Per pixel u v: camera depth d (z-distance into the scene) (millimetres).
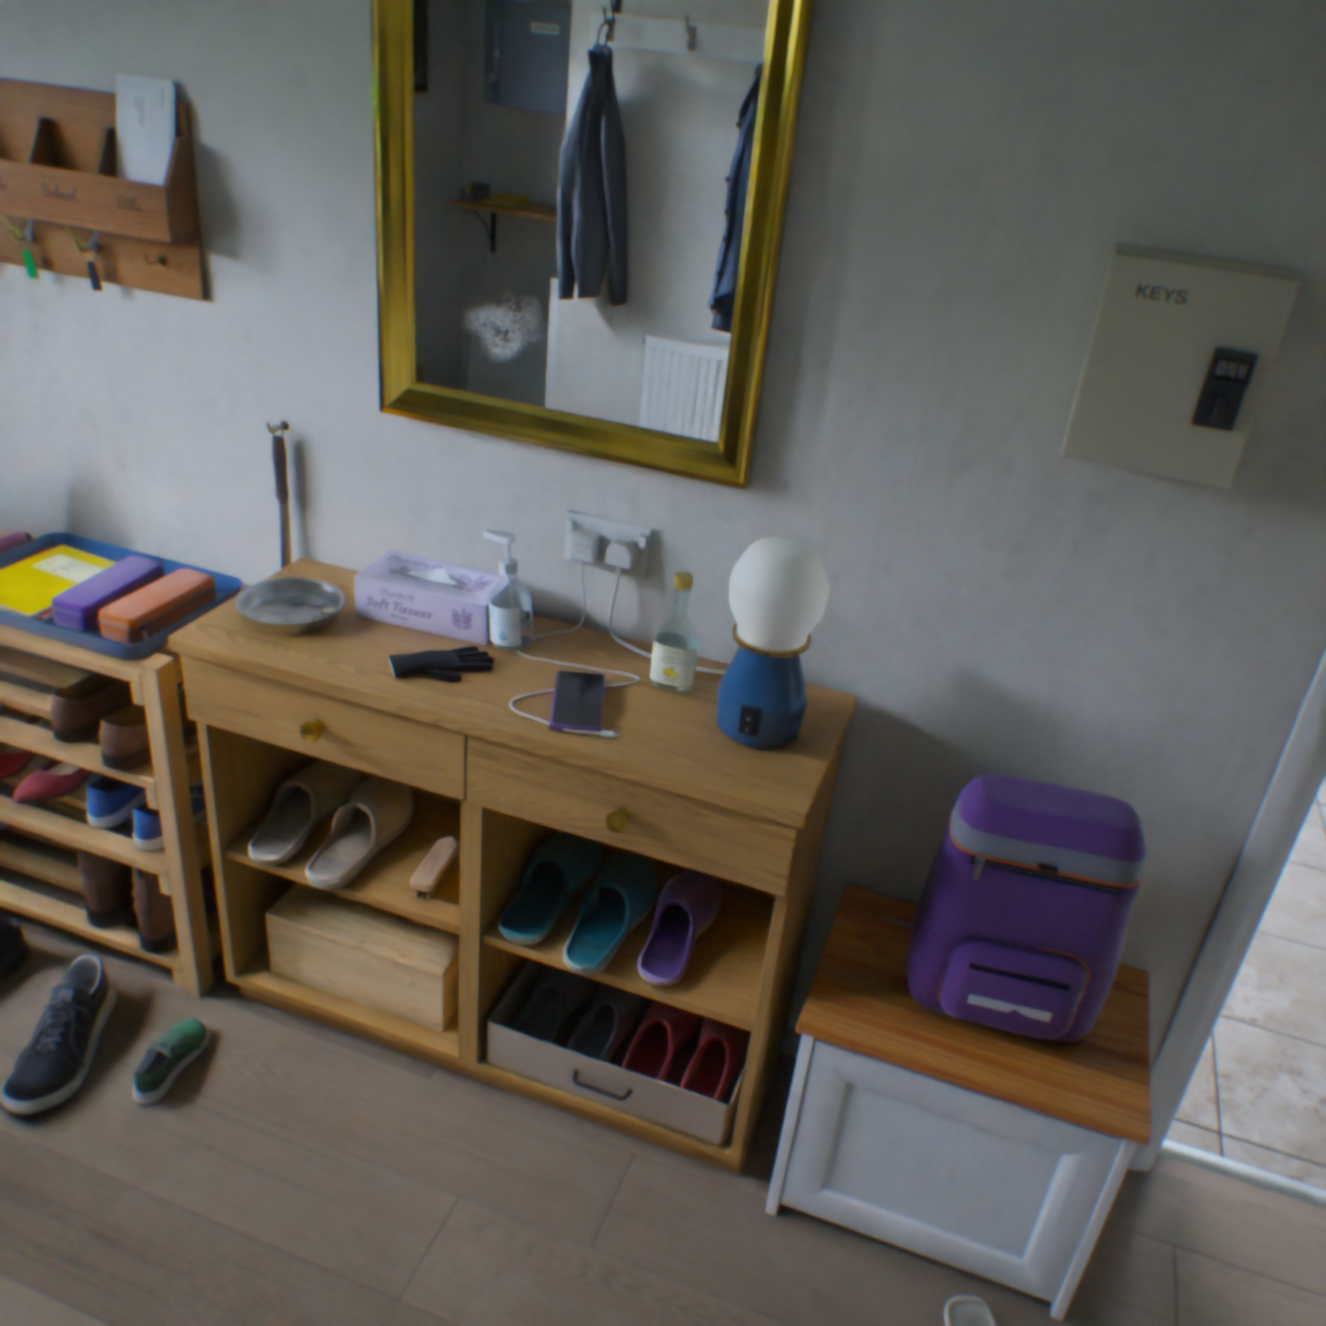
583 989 2172
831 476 1738
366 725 1775
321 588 1967
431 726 1732
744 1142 1946
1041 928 1628
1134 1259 1931
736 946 1963
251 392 2019
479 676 1799
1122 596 1670
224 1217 1847
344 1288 1765
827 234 1592
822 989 1790
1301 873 2912
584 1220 1902
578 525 1905
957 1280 1869
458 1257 1826
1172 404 1462
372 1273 1790
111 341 2072
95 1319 1689
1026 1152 1712
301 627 1847
